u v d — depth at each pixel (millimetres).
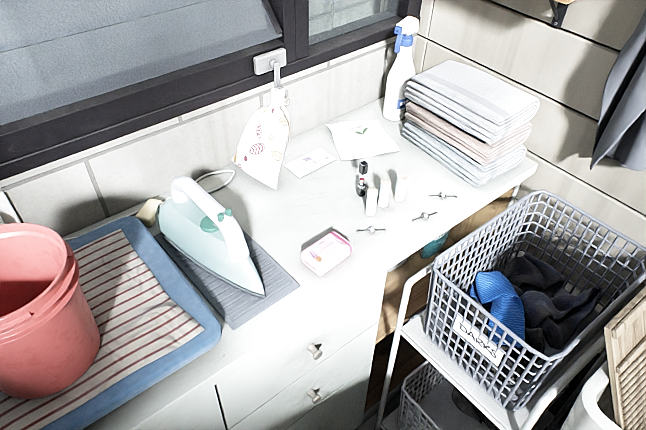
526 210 1238
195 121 1091
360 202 1130
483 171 1157
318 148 1263
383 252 1024
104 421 769
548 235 1348
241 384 910
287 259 1005
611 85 982
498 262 1298
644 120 992
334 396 1251
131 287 888
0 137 860
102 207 1063
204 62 1057
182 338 817
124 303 864
